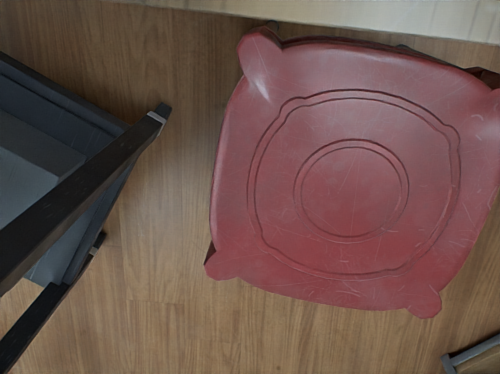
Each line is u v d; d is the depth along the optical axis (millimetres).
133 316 1157
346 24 145
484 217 467
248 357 1187
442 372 1162
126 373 1243
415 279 506
